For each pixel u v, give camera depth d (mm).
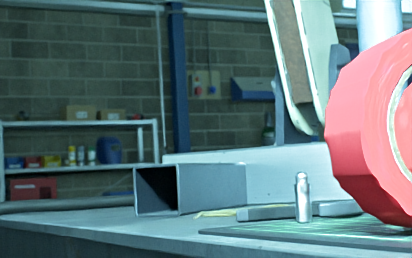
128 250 691
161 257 616
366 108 354
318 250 347
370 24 745
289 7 901
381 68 358
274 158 958
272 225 509
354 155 365
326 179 929
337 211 528
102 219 829
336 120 384
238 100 8524
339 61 963
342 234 399
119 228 630
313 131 1023
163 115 8003
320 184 932
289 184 948
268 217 608
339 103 383
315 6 953
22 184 6897
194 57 8340
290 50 923
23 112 6953
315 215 616
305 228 461
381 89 357
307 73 924
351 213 536
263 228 484
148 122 7457
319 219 545
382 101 357
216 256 431
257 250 387
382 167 353
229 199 917
